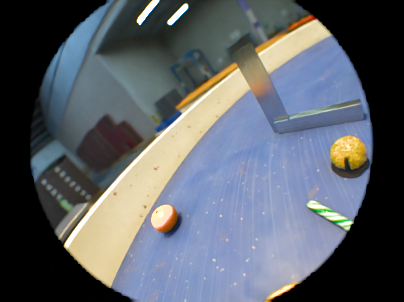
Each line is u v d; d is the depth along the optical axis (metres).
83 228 0.295
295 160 0.246
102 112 8.625
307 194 0.188
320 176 0.195
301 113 0.283
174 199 0.384
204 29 9.501
